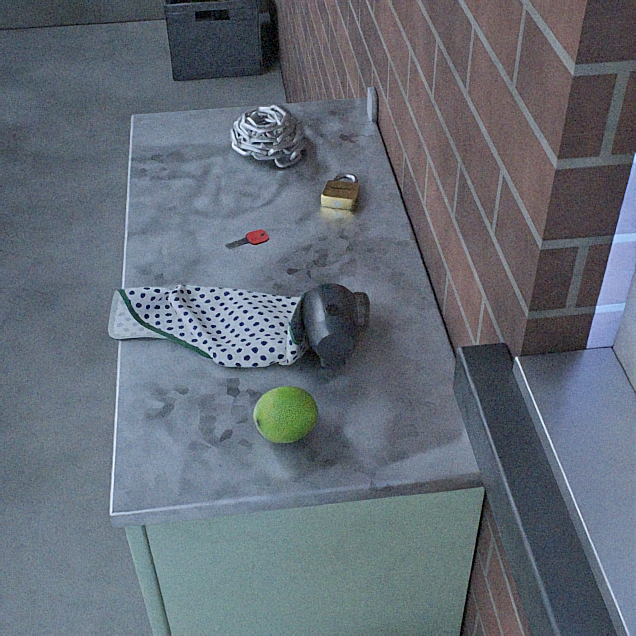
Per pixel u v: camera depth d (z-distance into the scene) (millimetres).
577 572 550
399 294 939
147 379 853
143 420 815
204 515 756
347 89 1464
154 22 3354
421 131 939
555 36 542
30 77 3046
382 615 917
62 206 2489
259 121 1153
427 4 859
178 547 795
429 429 803
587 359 665
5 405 1945
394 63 1049
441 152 859
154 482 764
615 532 554
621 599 521
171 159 1136
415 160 983
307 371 858
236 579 840
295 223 1033
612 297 643
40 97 2944
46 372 2017
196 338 890
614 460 595
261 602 872
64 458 1835
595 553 545
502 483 604
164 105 2896
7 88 2991
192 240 1011
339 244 1003
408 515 807
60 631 1555
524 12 592
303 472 770
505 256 685
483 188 727
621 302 647
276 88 2971
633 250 615
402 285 950
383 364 864
